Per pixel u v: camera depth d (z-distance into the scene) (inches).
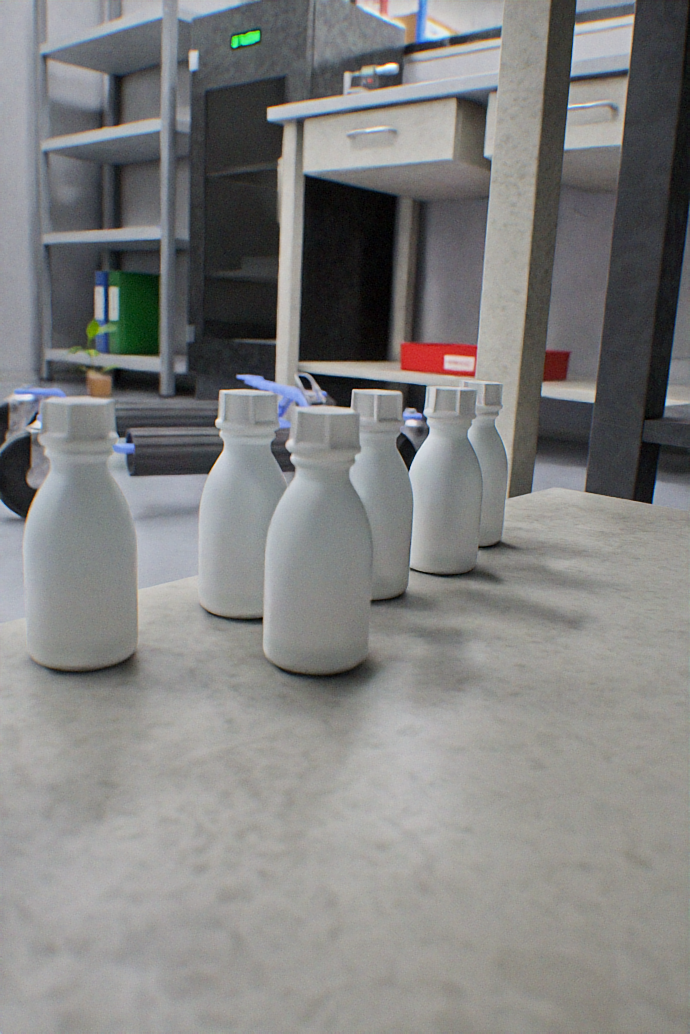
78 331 143.20
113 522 11.57
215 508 13.75
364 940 6.93
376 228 102.22
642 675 12.61
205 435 49.81
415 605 15.27
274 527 11.93
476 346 91.67
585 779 9.61
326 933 6.99
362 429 15.00
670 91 27.82
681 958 6.86
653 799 9.24
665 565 18.69
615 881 7.82
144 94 131.28
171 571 39.26
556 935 7.08
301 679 11.93
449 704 11.37
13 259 132.22
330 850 8.11
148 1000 6.19
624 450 30.67
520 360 25.92
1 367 134.08
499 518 19.43
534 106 24.40
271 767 9.56
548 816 8.84
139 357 123.99
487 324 26.44
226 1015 6.10
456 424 16.70
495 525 19.37
